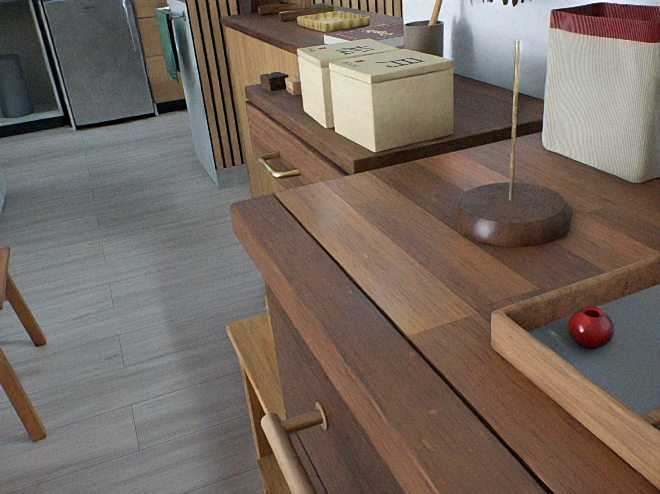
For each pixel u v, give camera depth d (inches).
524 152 22.91
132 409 68.10
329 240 17.89
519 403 11.35
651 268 13.70
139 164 143.61
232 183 126.04
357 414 12.75
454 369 12.35
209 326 81.31
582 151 21.18
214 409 66.95
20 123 176.01
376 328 13.82
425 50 32.31
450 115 25.12
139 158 147.63
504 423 10.94
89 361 76.71
